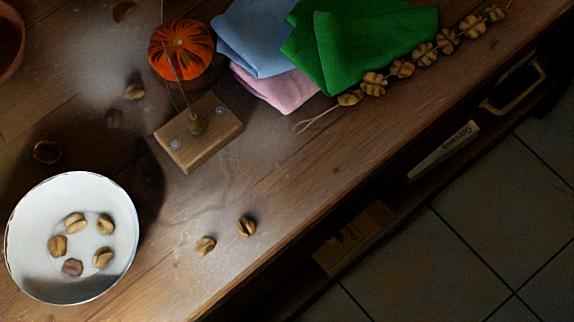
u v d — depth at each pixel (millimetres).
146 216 943
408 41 984
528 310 1709
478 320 1706
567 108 1888
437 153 1594
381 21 999
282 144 970
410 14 1000
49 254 926
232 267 913
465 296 1727
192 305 898
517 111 1675
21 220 918
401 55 987
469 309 1716
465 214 1799
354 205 1035
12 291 916
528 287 1728
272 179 952
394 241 1784
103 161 974
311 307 1737
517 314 1707
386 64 983
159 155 973
